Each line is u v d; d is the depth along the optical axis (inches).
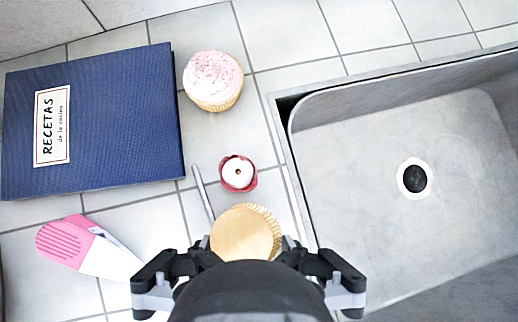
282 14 12.75
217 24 12.52
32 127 10.55
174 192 10.93
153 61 11.29
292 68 12.18
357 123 19.23
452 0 13.46
